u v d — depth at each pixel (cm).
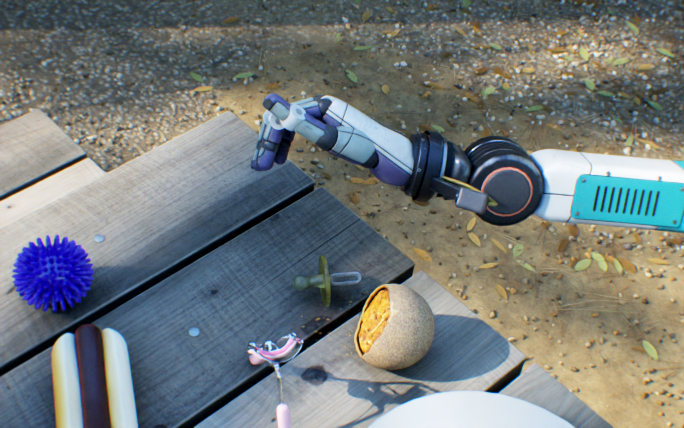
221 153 114.8
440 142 99.0
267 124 98.2
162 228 106.9
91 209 107.7
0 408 91.6
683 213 101.2
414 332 93.4
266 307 101.5
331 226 109.2
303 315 101.3
